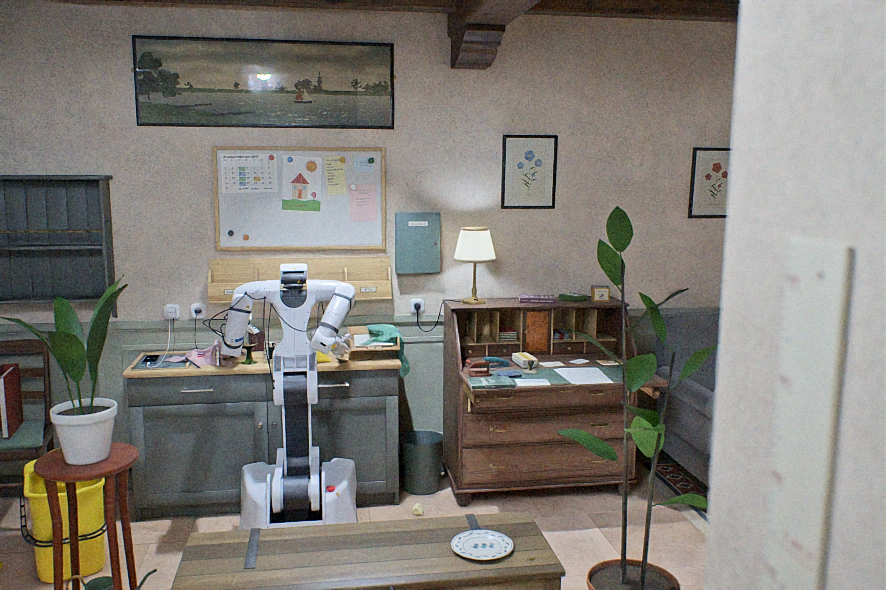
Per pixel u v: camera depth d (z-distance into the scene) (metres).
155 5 4.067
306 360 3.636
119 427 4.383
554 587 2.611
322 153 4.313
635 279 4.741
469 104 4.411
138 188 4.197
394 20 4.273
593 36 4.463
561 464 4.272
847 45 0.685
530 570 2.592
